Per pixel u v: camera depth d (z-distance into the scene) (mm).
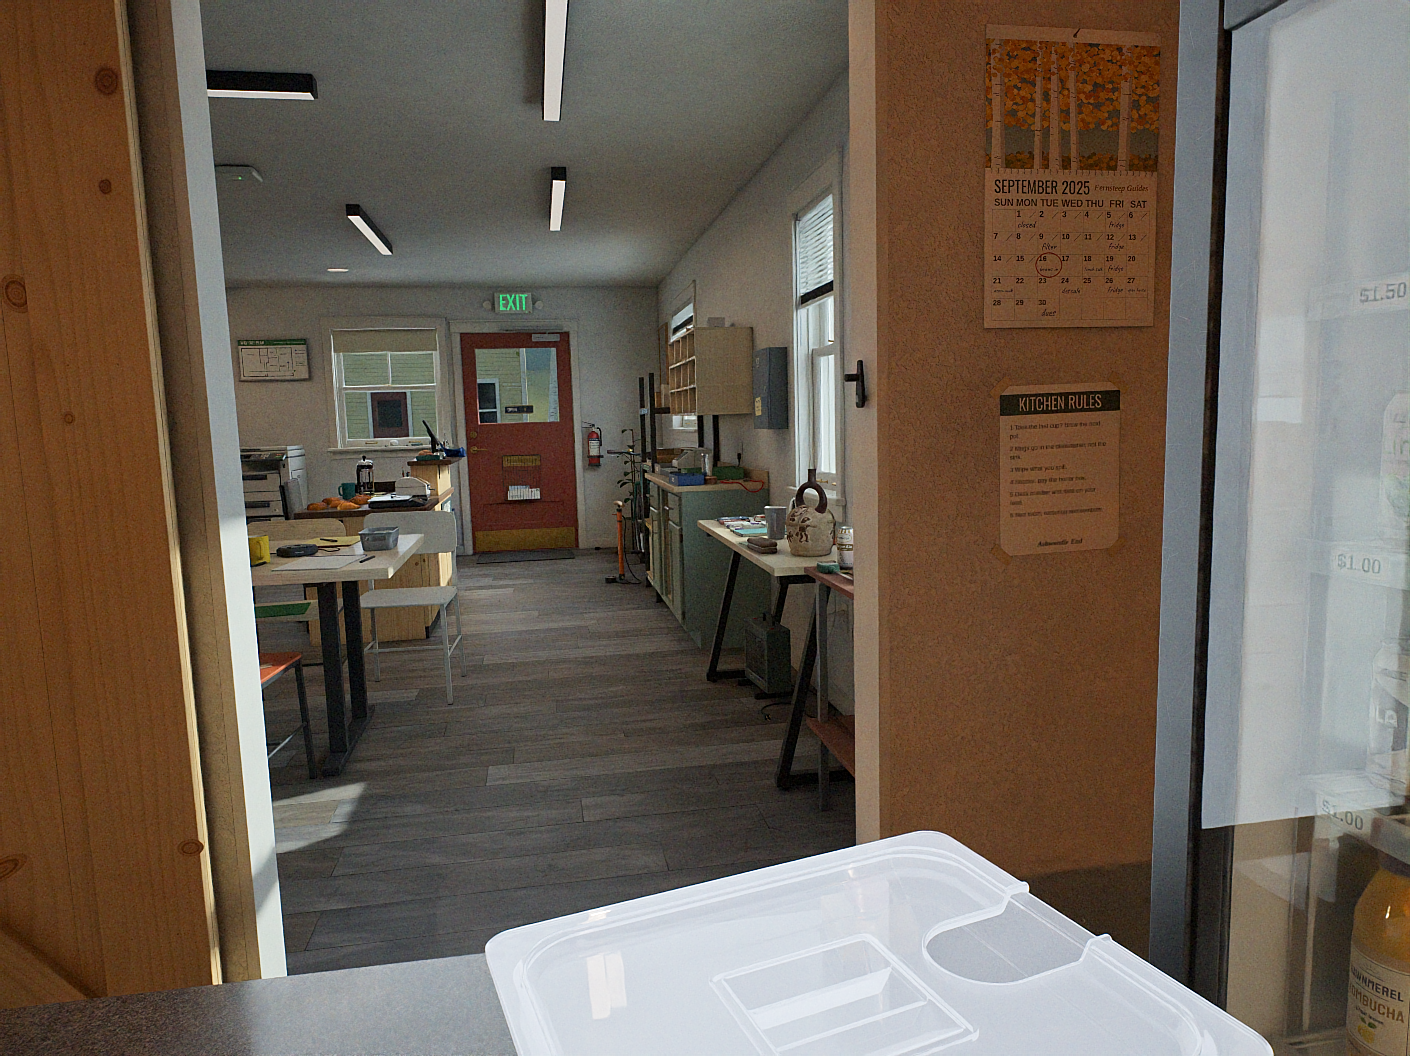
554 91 3290
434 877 2467
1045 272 1481
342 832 2758
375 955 2110
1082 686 1586
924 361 1467
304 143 4022
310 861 2579
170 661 1268
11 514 1229
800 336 4122
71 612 1238
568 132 3973
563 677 4367
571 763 3263
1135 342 1530
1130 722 1612
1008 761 1577
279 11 2748
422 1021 778
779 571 2832
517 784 3087
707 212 5593
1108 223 1491
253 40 2947
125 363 1215
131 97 1202
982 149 1444
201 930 1317
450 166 4443
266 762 1465
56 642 1257
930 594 1516
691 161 4474
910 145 1423
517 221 5693
